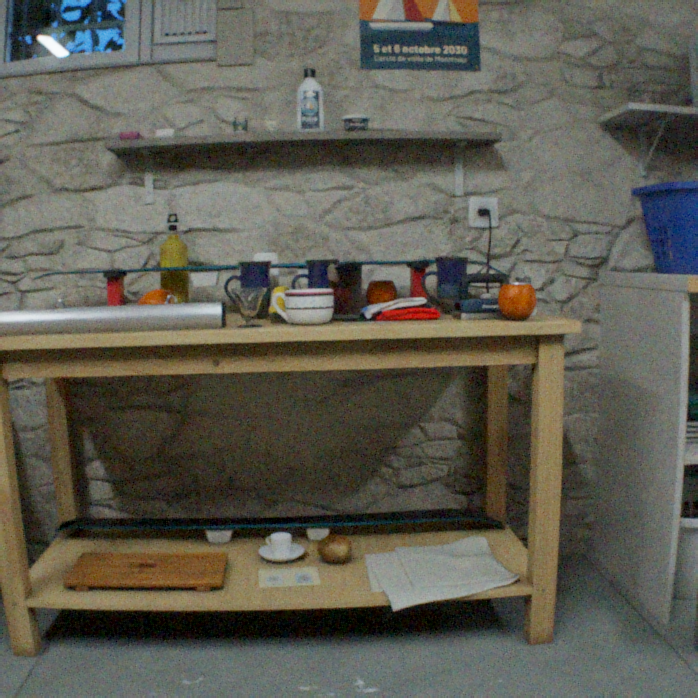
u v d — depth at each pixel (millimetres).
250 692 1655
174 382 2306
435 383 2360
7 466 1712
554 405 1781
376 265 2312
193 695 1633
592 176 2328
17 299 2247
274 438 2344
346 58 2241
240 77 2226
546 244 2340
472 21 2250
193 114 2228
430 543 2173
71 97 2195
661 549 1918
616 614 1978
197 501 2348
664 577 1892
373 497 2384
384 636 1936
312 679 1718
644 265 2368
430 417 2370
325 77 2243
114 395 2298
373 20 2231
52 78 2184
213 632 1961
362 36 2234
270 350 1739
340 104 2255
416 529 2296
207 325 1746
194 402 2317
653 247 2102
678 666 1658
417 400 2362
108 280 2074
